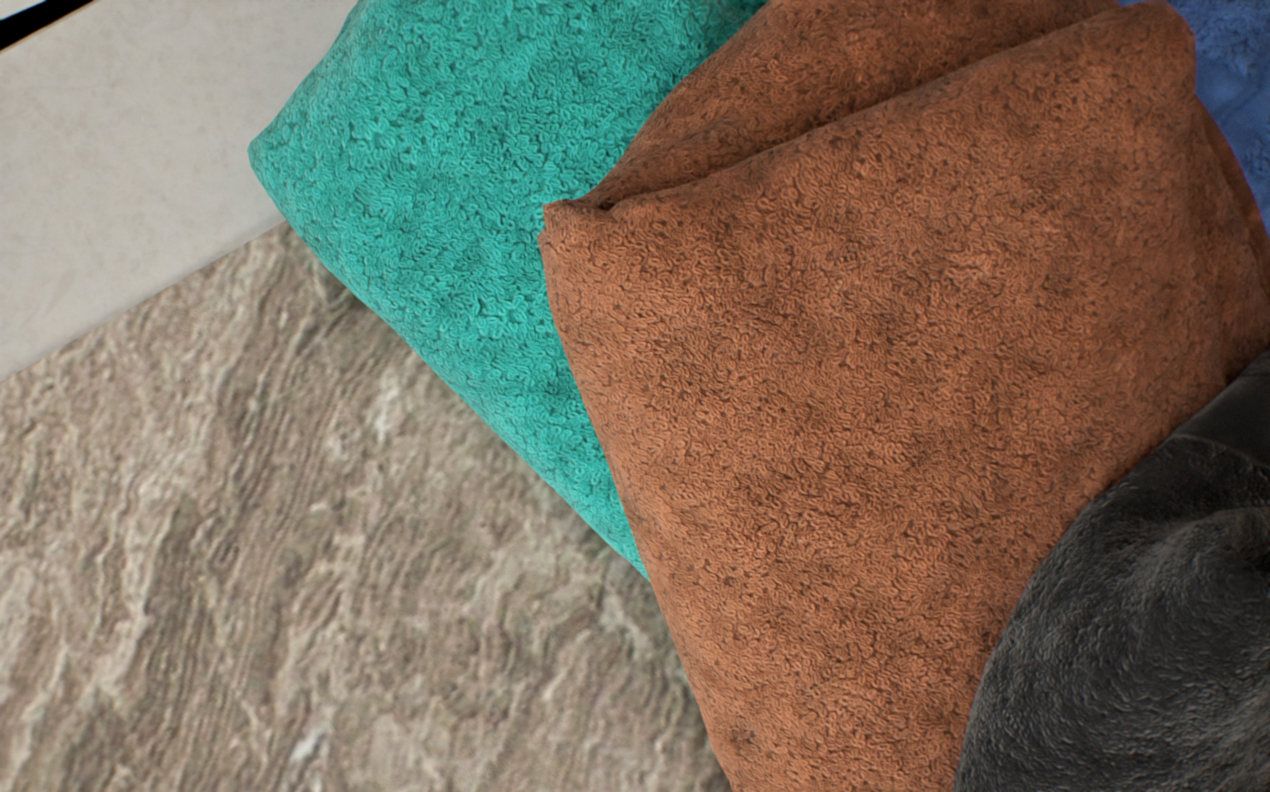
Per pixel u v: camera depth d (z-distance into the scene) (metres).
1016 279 0.432
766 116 0.437
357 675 0.484
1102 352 0.438
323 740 0.480
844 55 0.438
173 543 0.490
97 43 0.521
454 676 0.485
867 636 0.438
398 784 0.478
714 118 0.442
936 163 0.422
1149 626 0.405
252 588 0.488
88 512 0.491
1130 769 0.417
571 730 0.482
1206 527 0.407
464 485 0.495
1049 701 0.419
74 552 0.489
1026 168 0.426
